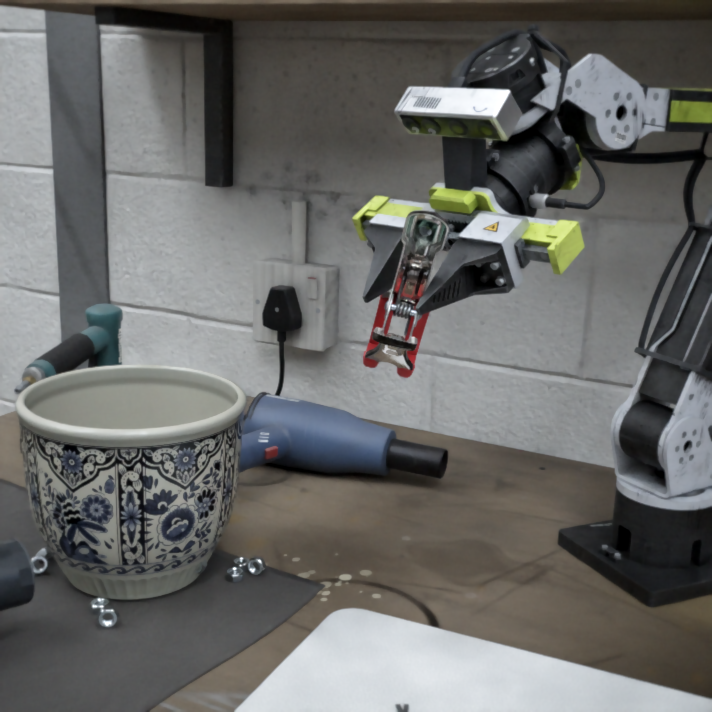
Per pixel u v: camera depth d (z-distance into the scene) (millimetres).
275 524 1070
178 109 1463
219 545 1017
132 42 1475
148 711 752
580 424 1280
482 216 725
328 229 1390
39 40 1553
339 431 1172
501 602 924
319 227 1395
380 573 971
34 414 851
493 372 1320
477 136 714
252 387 1507
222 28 1367
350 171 1356
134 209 1538
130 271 1568
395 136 1315
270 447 1159
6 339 1726
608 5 944
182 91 1453
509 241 699
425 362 1363
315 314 1377
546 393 1292
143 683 783
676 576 950
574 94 765
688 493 966
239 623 872
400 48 1286
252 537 1038
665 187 1172
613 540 1004
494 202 734
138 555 863
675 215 1174
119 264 1575
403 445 1169
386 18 1230
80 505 845
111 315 1359
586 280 1237
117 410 1007
